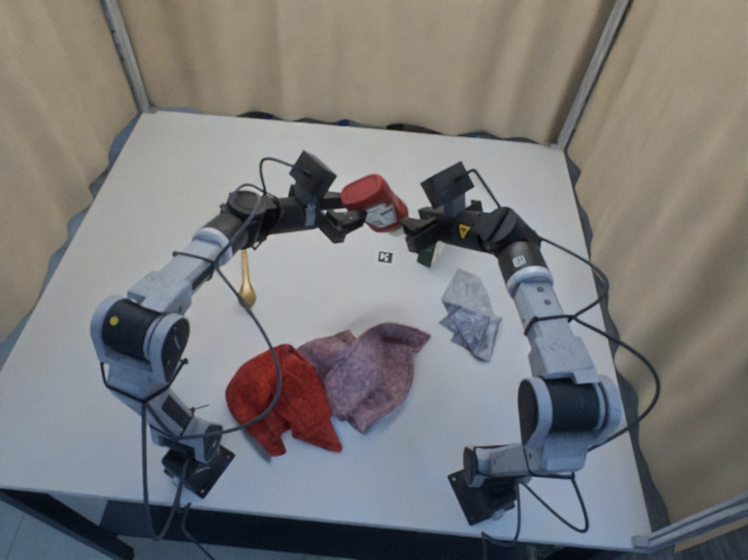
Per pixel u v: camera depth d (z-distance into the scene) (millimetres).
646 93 1085
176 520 1472
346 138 1481
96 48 1276
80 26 1209
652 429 940
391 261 1217
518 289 650
